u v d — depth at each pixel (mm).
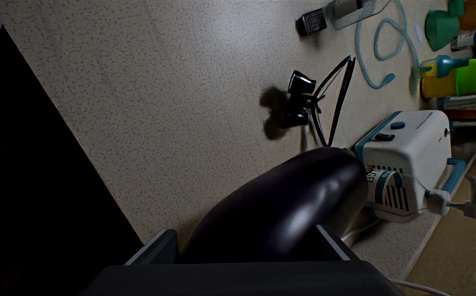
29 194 856
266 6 306
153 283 67
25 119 684
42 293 745
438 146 416
